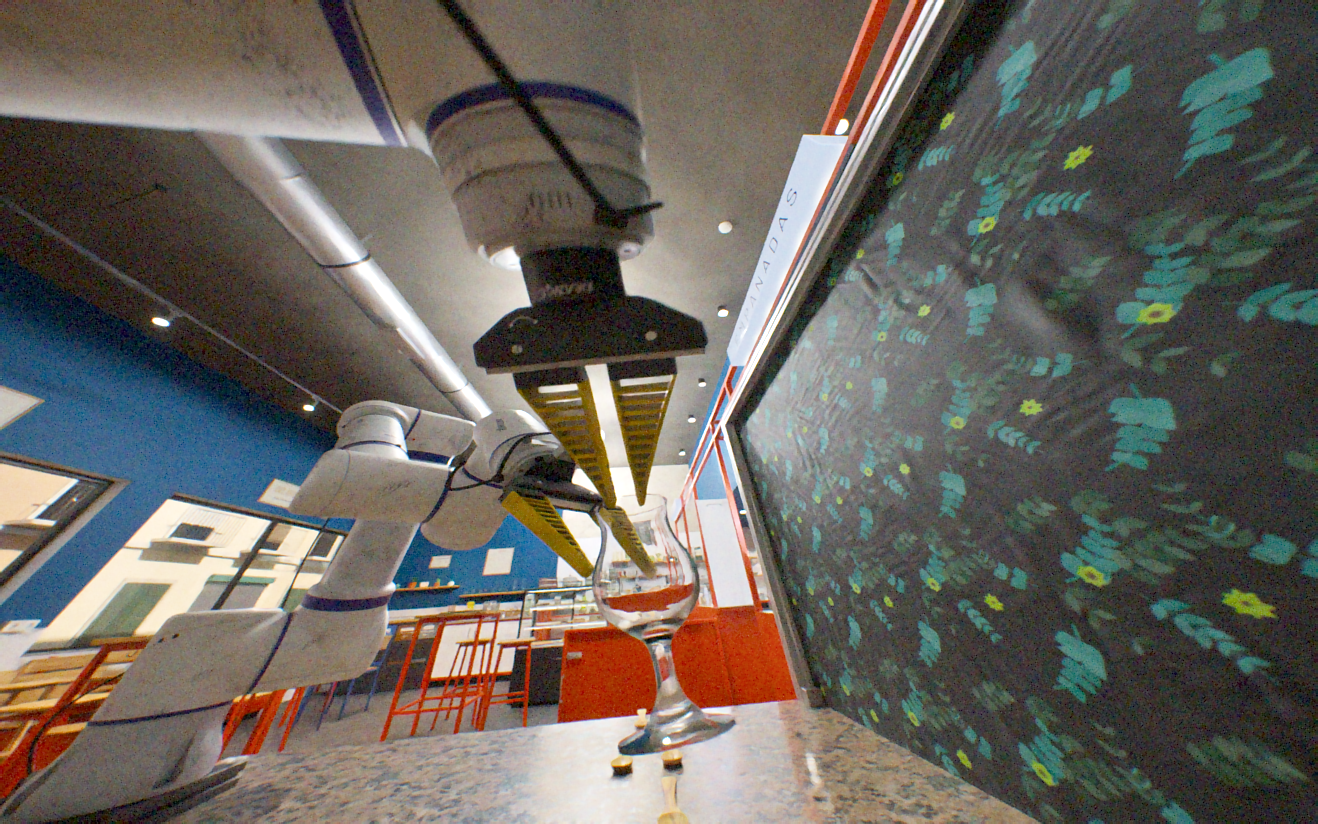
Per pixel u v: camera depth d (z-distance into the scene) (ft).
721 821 1.420
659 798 1.616
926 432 1.707
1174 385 0.931
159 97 0.398
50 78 0.362
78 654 9.844
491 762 2.128
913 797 1.487
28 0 0.311
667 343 0.631
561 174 0.463
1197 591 0.906
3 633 8.702
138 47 0.352
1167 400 0.944
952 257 1.538
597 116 0.467
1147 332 0.975
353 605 2.433
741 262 10.591
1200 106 0.872
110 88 0.380
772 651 4.853
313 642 2.286
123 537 10.818
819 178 3.018
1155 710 0.988
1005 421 1.349
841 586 2.453
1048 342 1.203
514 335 0.639
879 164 1.920
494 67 0.324
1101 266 1.063
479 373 14.685
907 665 1.884
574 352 0.644
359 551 2.579
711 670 7.461
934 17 1.434
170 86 0.389
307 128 0.476
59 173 7.464
